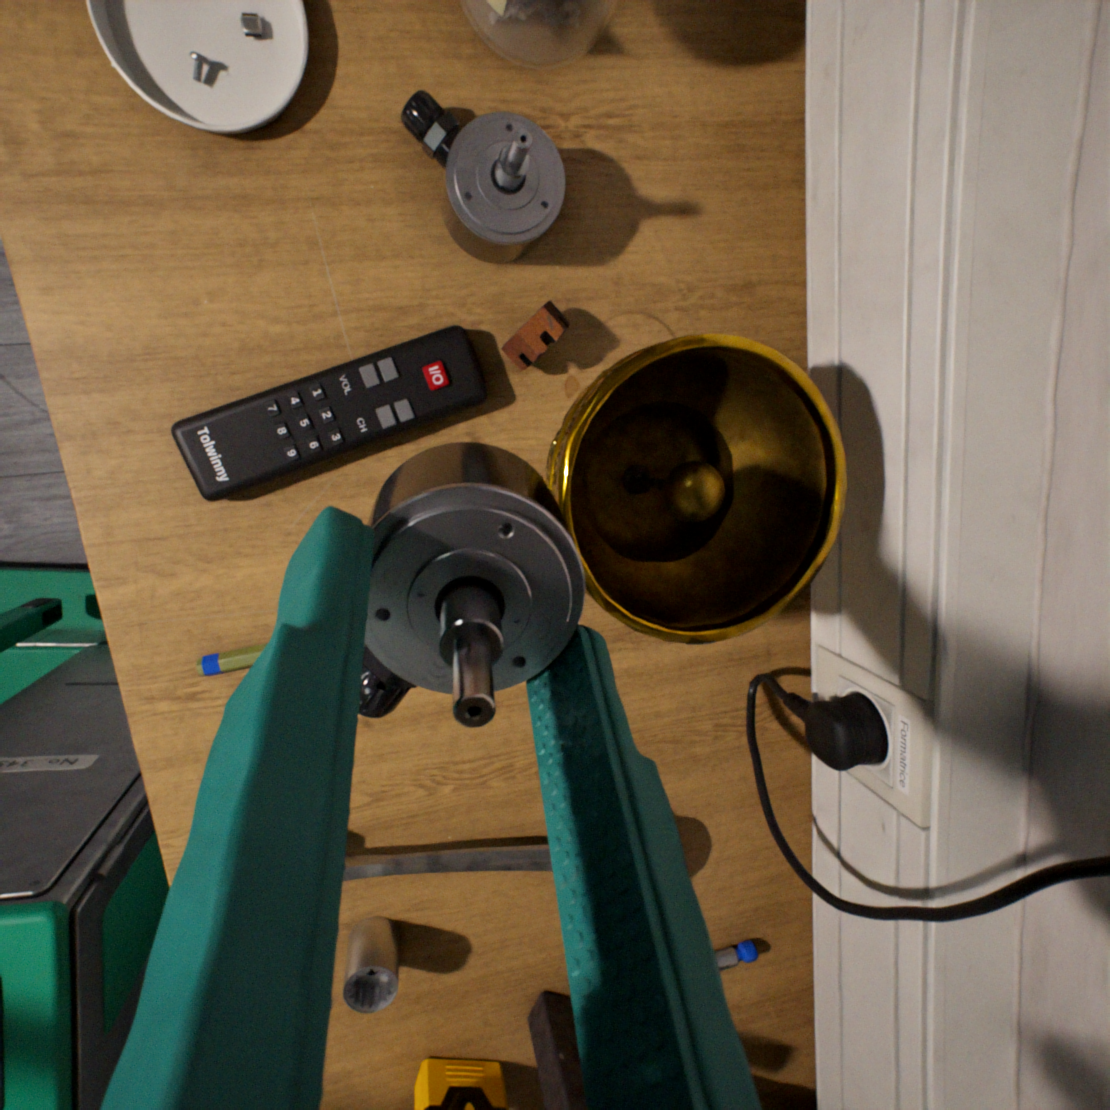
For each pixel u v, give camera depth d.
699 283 0.391
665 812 0.145
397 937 0.424
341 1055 0.442
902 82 0.273
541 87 0.354
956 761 0.308
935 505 0.286
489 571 0.159
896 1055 0.371
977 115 0.249
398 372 0.350
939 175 0.260
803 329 0.410
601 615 0.419
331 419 0.347
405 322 0.363
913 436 0.291
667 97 0.368
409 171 0.349
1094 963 0.300
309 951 0.081
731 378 0.298
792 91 0.381
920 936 0.333
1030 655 0.303
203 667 0.366
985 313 0.266
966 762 0.309
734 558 0.324
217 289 0.341
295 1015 0.075
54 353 0.332
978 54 0.245
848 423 0.333
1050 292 0.270
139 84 0.316
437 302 0.364
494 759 0.423
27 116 0.313
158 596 0.364
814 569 0.285
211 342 0.345
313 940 0.082
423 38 0.339
